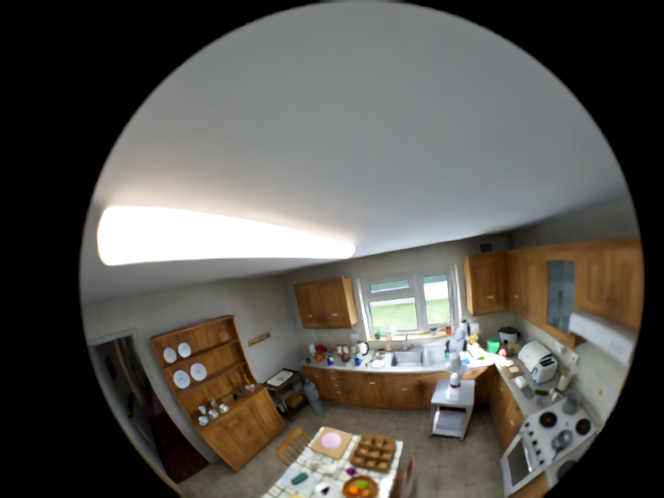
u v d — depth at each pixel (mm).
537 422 422
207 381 1166
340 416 2054
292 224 574
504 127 137
